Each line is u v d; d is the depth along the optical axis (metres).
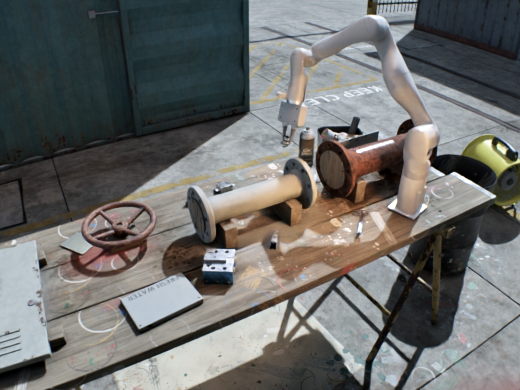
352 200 1.654
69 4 3.092
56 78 3.308
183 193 1.703
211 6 3.605
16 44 3.006
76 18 3.173
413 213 1.578
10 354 0.993
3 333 1.042
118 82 3.611
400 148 1.696
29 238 1.456
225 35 3.791
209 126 4.059
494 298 2.244
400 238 1.477
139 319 1.152
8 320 1.084
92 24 3.231
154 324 1.150
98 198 3.039
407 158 1.491
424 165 1.462
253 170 1.856
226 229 1.380
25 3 2.910
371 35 1.423
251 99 4.651
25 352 1.002
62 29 3.133
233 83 4.078
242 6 3.742
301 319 2.145
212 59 3.875
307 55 1.641
